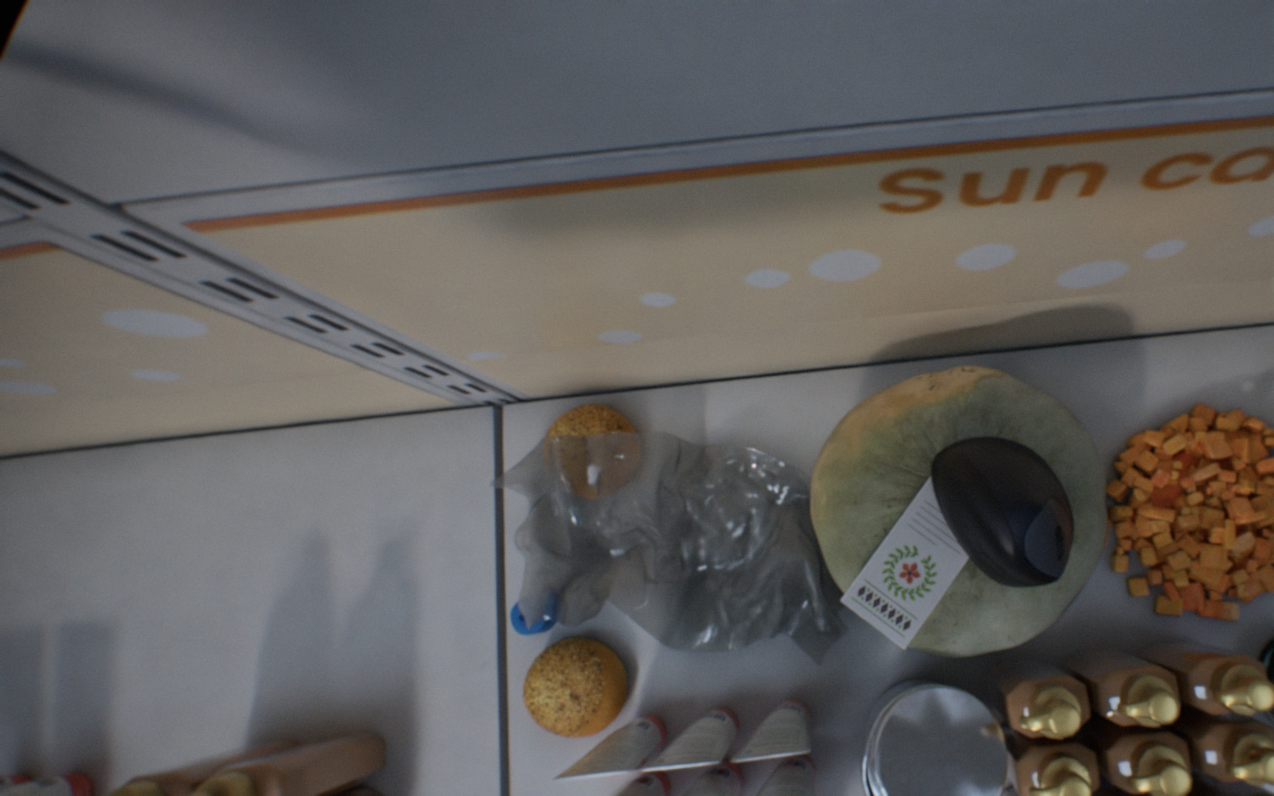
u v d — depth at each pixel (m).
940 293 0.463
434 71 0.225
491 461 0.583
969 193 0.339
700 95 0.251
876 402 0.496
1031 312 0.519
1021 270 0.439
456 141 0.260
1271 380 0.599
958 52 0.244
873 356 0.584
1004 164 0.317
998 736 0.452
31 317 0.351
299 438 0.586
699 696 0.552
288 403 0.535
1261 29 0.248
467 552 0.570
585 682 0.521
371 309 0.391
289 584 0.565
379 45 0.212
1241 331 0.607
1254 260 0.463
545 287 0.389
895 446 0.469
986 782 0.440
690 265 0.383
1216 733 0.455
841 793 0.541
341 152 0.259
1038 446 0.469
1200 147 0.320
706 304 0.438
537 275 0.373
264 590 0.564
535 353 0.489
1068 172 0.330
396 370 0.494
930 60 0.247
